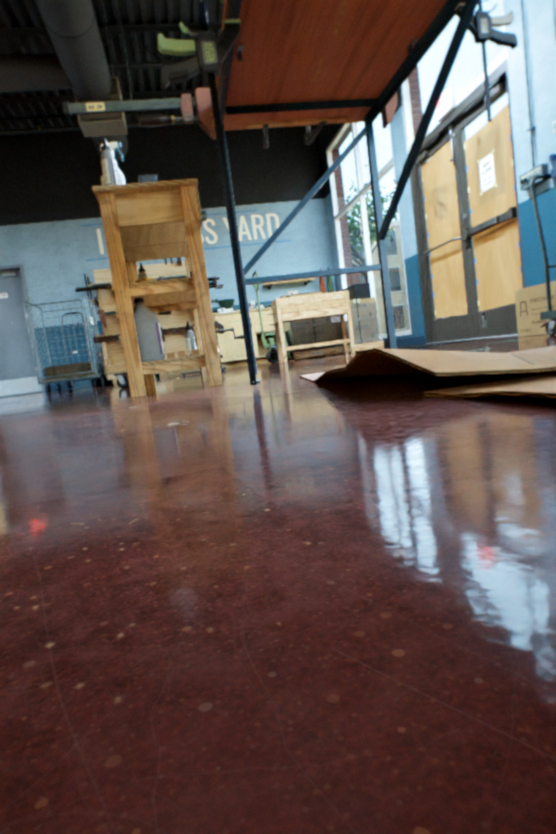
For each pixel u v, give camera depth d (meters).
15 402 4.236
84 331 8.427
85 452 0.751
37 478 0.590
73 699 0.170
